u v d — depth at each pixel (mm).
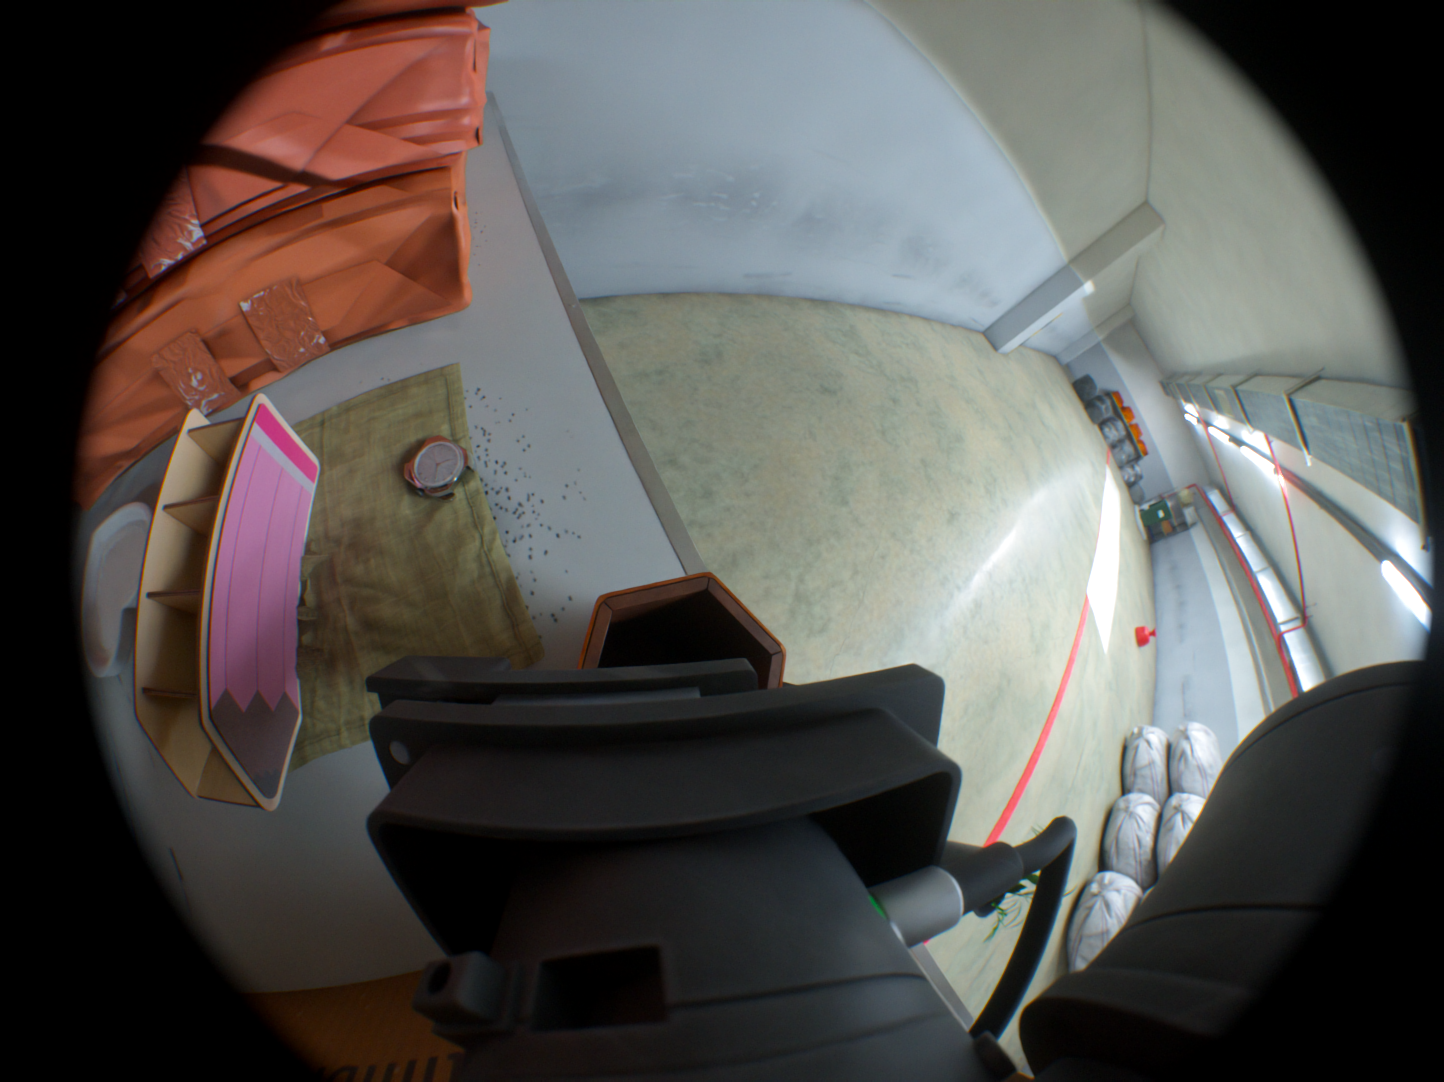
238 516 67
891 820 57
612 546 212
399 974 65
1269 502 2103
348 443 147
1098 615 2714
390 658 134
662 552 225
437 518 167
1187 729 1804
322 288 102
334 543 132
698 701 58
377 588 140
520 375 217
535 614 181
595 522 212
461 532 172
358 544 140
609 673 69
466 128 89
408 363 179
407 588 149
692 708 55
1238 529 3466
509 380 212
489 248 234
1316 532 1008
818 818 51
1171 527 7042
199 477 57
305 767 89
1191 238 1210
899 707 61
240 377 89
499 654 164
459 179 127
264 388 114
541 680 63
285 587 100
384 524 150
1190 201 868
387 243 115
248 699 61
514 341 222
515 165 285
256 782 51
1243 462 2730
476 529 177
